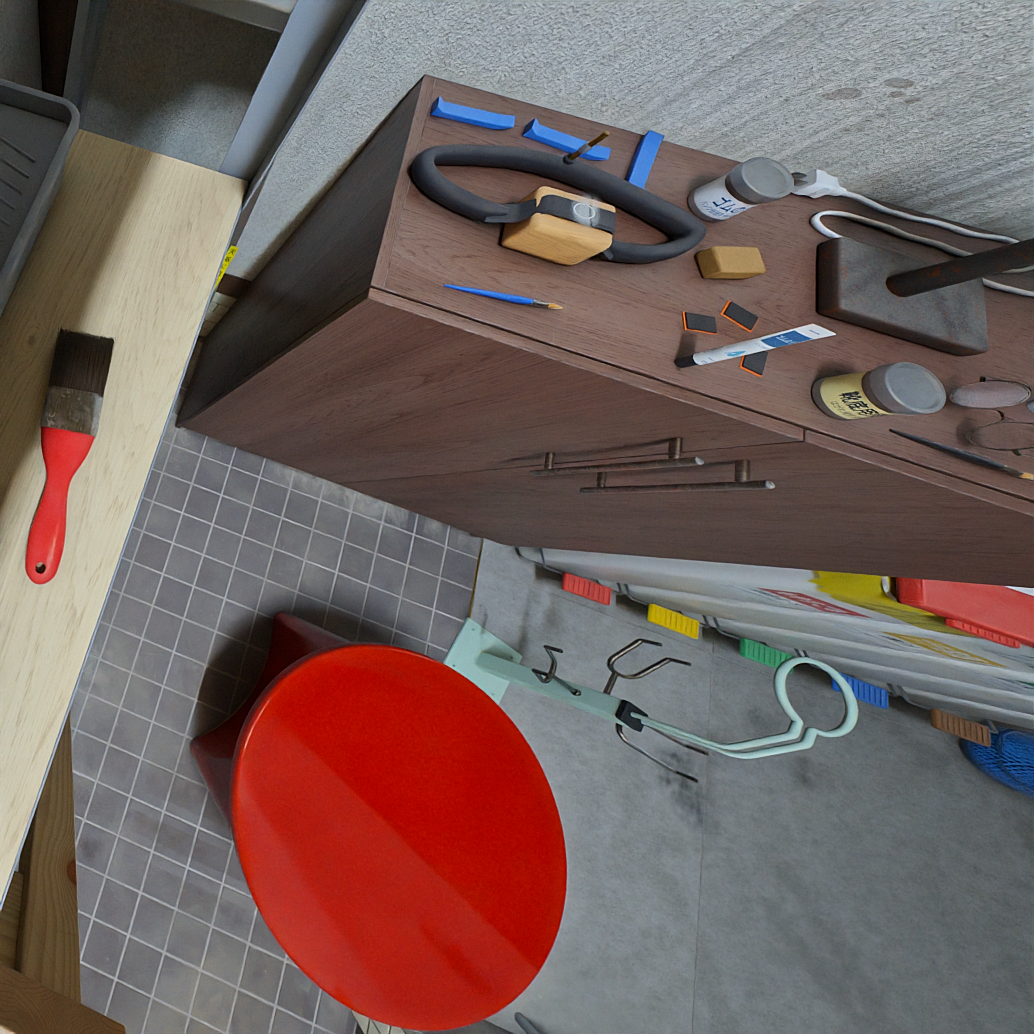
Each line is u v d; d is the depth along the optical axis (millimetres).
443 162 486
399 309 461
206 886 1025
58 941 385
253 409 876
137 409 303
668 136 498
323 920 759
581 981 980
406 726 824
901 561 549
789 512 540
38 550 268
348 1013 971
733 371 439
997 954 984
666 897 1013
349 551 1190
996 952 985
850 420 426
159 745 1091
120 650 1140
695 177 489
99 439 298
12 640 270
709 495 569
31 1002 320
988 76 381
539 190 445
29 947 370
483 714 827
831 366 439
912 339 439
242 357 844
